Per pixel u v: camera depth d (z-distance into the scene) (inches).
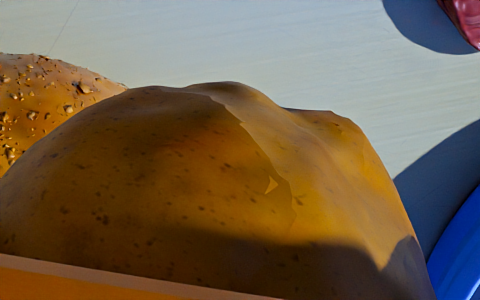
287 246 4.14
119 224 4.18
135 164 4.39
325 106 12.14
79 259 4.14
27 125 8.58
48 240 4.25
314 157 4.63
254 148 4.47
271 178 4.34
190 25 10.97
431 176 13.33
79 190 4.36
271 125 4.76
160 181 4.29
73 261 4.14
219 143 4.45
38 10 10.34
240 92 5.08
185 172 4.31
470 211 13.46
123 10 10.63
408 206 13.53
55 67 9.28
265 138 4.60
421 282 4.88
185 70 11.28
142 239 4.11
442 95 12.58
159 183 4.28
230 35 11.19
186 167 4.33
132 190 4.28
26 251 4.28
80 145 4.64
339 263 4.27
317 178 4.50
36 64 9.26
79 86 9.10
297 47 11.54
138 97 5.15
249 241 4.10
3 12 10.23
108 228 4.18
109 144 4.54
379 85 12.20
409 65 12.16
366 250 4.44
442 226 13.95
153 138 4.52
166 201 4.21
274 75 11.67
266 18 11.20
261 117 4.80
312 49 11.62
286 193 4.31
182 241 4.07
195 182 4.27
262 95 5.16
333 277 4.21
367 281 4.38
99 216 4.23
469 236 13.19
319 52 11.67
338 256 4.29
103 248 4.13
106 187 4.33
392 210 5.17
